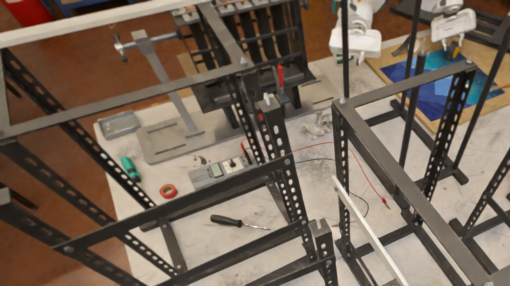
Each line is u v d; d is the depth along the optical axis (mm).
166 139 1179
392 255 1000
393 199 1099
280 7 983
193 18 897
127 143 1181
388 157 446
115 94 2571
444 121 675
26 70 593
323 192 1104
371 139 461
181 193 1085
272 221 1044
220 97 1093
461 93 616
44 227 433
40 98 636
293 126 1246
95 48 2837
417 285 956
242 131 1209
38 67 2696
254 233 1021
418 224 1027
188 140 1180
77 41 2876
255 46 1041
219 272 957
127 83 2636
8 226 1992
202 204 1042
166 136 1186
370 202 1090
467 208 1090
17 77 594
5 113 468
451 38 1519
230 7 928
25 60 2733
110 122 1221
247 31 991
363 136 463
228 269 962
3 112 469
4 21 2984
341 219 782
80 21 565
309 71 1197
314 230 469
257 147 990
